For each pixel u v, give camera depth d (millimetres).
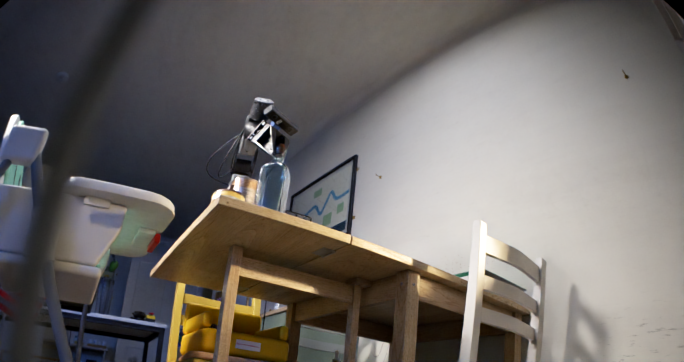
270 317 2360
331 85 2638
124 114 2901
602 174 1298
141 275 5068
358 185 2646
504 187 1703
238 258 1135
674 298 1062
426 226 2093
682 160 1001
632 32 1065
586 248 1363
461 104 1950
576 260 1398
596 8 1191
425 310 1674
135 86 2546
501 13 1673
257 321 1766
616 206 1254
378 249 1120
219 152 3632
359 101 2765
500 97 1729
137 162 3746
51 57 1974
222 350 1104
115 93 2593
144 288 5091
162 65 2345
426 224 2095
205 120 3102
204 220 971
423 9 1797
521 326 1256
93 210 869
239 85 2653
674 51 916
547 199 1515
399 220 2272
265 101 1097
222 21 1965
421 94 2227
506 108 1699
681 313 1038
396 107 2417
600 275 1310
